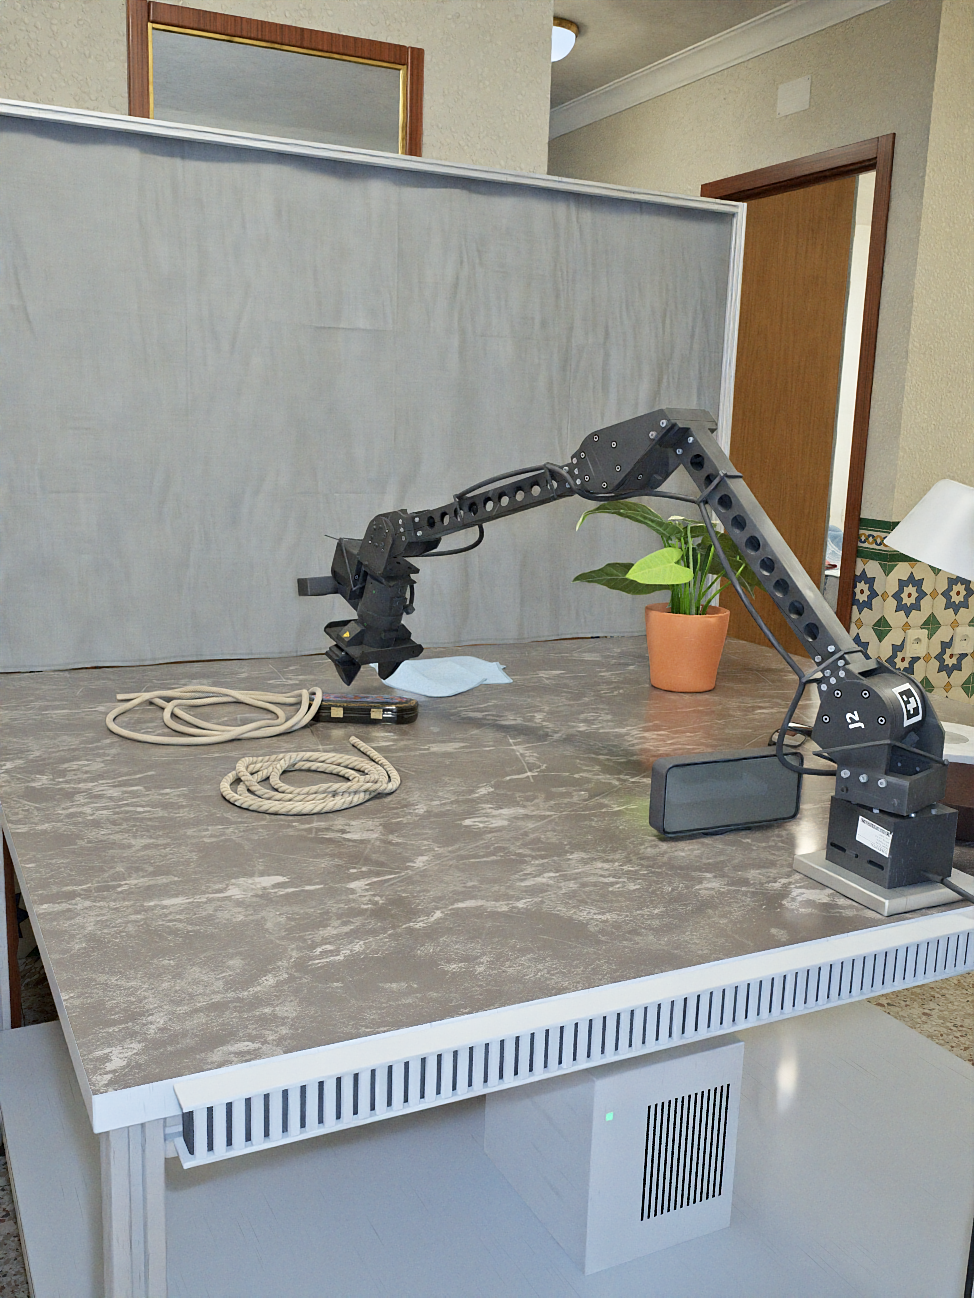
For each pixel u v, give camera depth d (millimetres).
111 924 1015
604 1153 1437
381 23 2545
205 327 1985
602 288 2307
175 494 2015
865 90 3554
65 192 1850
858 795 1132
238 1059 811
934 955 1062
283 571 2106
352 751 1557
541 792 1414
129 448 1956
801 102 3804
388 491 2176
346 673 1685
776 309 4534
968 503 1551
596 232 2278
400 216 2094
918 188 3388
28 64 2278
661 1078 1456
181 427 1999
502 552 2302
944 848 1137
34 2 2263
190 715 1710
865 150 3549
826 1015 2131
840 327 4678
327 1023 863
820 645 1172
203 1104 765
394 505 2188
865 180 6326
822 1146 1742
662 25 3975
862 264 7757
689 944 1015
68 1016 860
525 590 2337
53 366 1884
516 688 1954
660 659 1967
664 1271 1473
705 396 2455
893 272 3490
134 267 1909
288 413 2061
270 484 2070
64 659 1974
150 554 2005
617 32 4063
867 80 3545
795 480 4723
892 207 3480
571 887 1130
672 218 2344
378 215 2075
